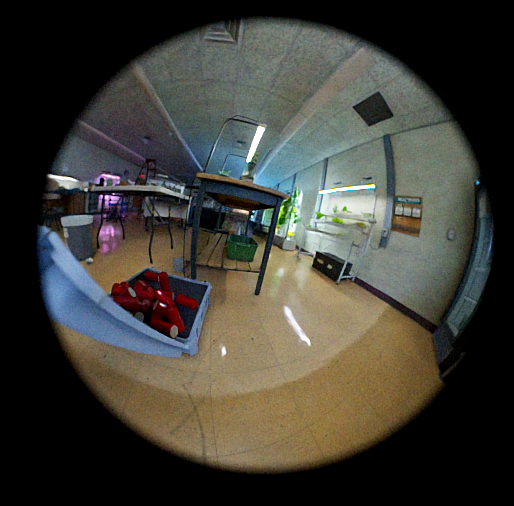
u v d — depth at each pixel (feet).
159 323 0.650
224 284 2.908
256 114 4.416
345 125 3.337
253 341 1.457
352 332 1.688
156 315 0.759
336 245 6.755
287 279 4.134
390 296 2.826
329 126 4.014
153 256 2.834
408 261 2.335
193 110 3.338
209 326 1.503
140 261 2.230
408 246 2.399
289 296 3.049
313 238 9.127
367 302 2.992
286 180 15.818
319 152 7.260
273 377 0.860
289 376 0.881
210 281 2.836
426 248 1.558
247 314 2.071
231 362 0.992
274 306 2.508
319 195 8.602
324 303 2.891
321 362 1.083
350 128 3.363
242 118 4.857
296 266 5.851
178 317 0.857
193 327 0.972
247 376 0.831
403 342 0.840
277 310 2.382
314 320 2.158
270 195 2.248
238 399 0.488
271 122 5.098
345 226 5.072
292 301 2.829
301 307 2.615
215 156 11.241
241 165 13.740
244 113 4.340
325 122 3.808
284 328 1.862
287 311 2.397
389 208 3.252
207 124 5.199
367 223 4.655
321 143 6.020
